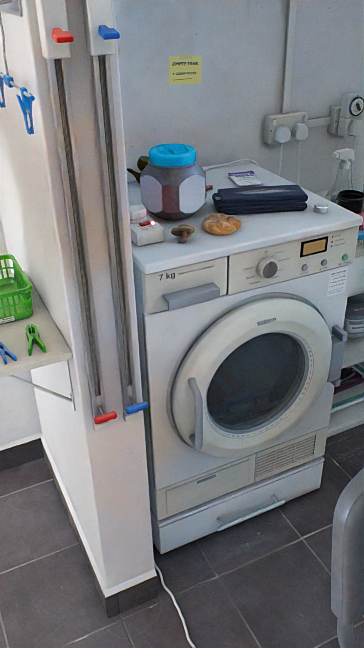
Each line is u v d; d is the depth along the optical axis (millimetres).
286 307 1468
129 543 1532
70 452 1571
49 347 1195
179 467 1637
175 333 1405
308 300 1552
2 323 1272
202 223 1420
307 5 1799
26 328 1229
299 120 1934
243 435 1632
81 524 1737
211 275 1365
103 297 1146
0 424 2025
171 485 1662
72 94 942
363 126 1967
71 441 1504
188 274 1335
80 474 1503
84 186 1023
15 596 1692
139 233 1326
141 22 1609
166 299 1313
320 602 1661
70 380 1274
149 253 1311
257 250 1391
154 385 1453
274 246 1408
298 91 1926
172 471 1632
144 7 1594
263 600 1669
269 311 1446
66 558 1797
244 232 1404
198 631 1595
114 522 1468
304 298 1543
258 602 1664
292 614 1632
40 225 1161
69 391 1338
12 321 1285
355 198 1940
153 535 1802
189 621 1619
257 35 1773
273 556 1791
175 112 1773
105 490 1400
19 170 1223
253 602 1664
